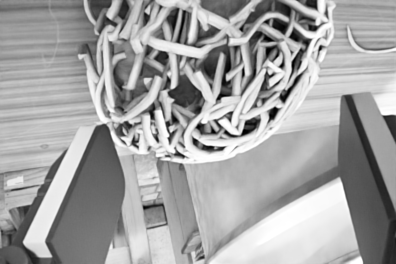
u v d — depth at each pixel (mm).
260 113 113
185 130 109
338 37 159
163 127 108
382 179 66
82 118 151
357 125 78
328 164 435
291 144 468
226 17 100
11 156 157
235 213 521
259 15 103
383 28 164
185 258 1781
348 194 90
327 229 421
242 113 108
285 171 466
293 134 469
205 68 109
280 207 448
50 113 142
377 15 155
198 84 98
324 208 424
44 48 115
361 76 195
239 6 99
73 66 126
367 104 82
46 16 106
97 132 95
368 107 82
